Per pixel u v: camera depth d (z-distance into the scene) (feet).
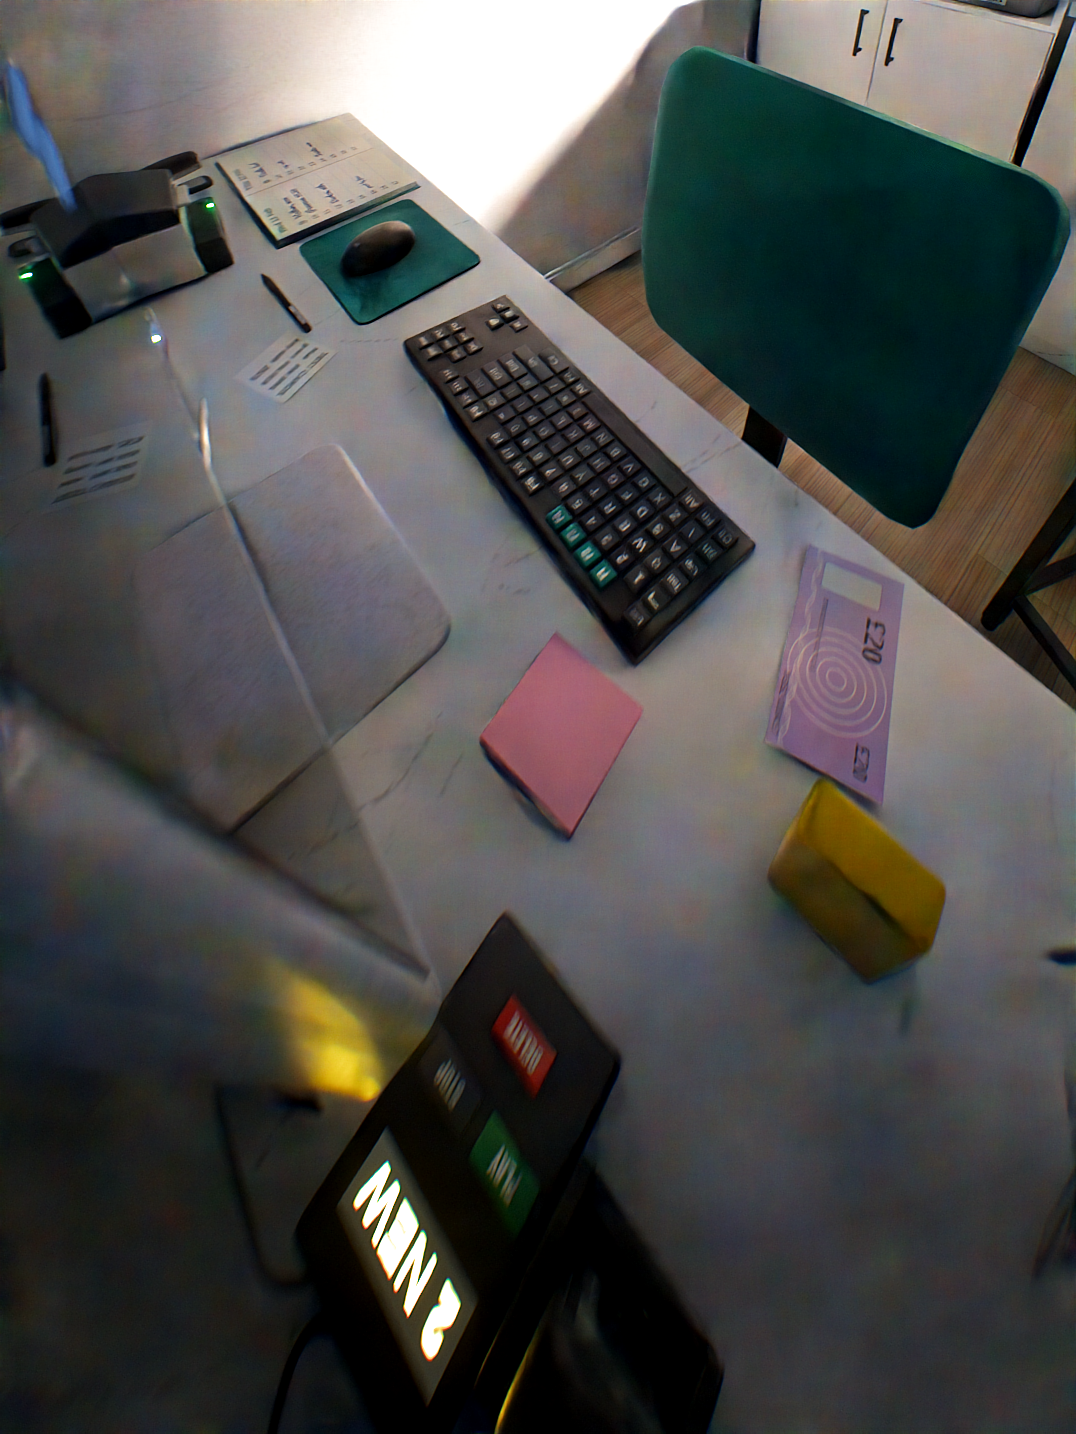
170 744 0.359
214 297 2.455
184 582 0.603
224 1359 0.730
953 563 3.804
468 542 1.639
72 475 0.438
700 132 2.275
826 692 1.339
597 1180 0.771
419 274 2.545
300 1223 0.752
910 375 1.811
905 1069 0.915
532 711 1.297
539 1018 0.920
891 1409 0.701
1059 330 4.789
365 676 1.354
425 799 1.199
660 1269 0.737
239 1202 0.814
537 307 2.396
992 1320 0.745
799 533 1.645
